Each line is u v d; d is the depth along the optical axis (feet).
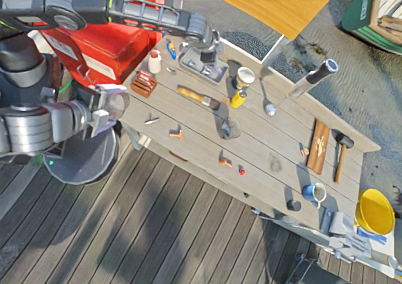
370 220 3.342
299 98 2.913
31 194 4.215
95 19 1.267
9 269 3.714
